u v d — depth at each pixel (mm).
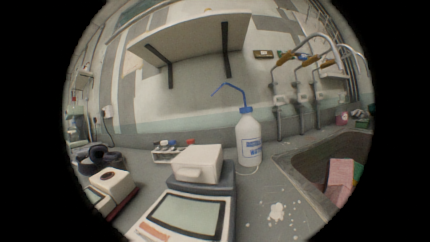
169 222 51
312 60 205
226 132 361
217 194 98
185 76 384
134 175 177
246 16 181
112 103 425
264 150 286
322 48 312
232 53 369
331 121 321
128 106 412
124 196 83
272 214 75
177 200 85
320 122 328
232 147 361
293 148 243
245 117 231
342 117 234
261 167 200
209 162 106
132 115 410
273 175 159
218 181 106
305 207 62
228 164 153
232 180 109
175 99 390
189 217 61
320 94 290
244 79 369
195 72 381
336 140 190
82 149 179
